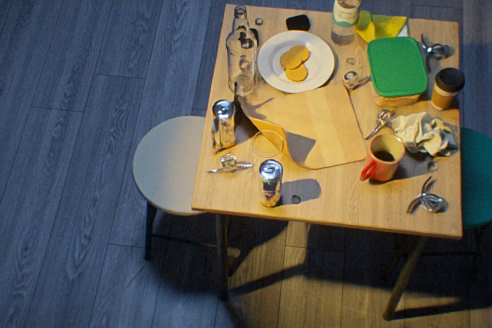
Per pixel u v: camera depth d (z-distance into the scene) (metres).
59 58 2.795
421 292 2.334
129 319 2.306
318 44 1.865
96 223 2.465
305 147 1.735
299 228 2.444
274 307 2.316
